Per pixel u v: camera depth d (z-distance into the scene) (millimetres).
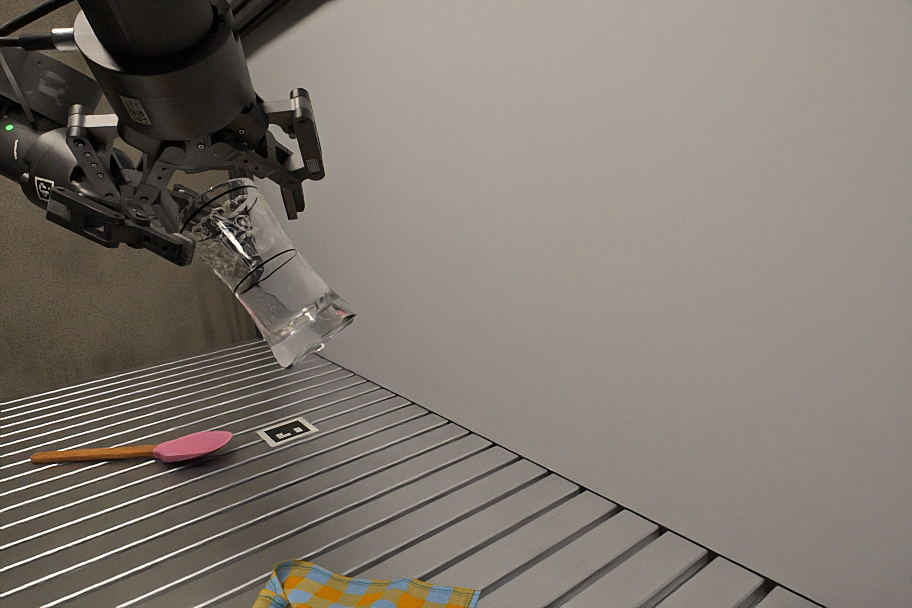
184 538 572
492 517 558
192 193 543
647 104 448
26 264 1112
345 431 781
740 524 457
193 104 296
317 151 376
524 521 554
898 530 366
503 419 684
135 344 1235
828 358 379
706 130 414
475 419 732
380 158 791
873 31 325
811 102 357
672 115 433
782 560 434
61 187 432
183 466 726
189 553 547
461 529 544
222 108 309
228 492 651
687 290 453
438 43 640
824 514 402
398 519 570
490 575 479
